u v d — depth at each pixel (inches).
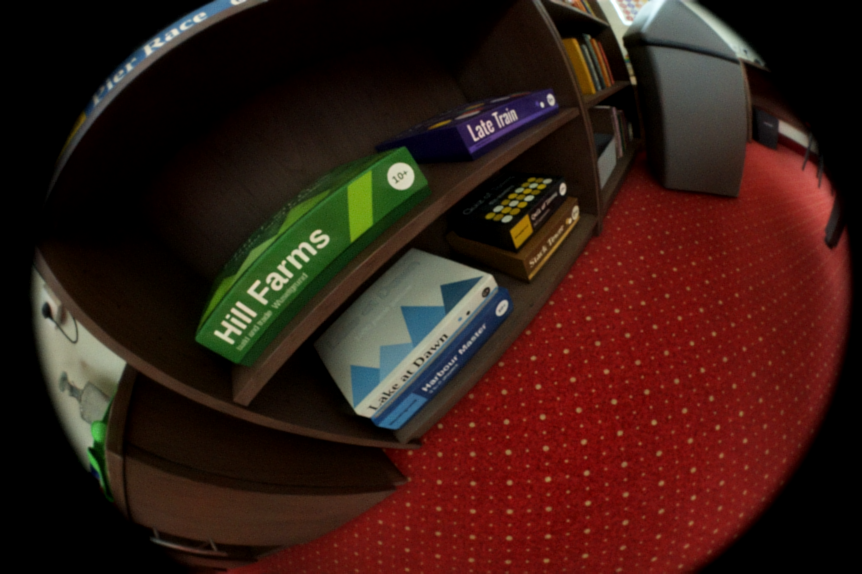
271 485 6.93
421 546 10.87
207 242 12.26
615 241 23.59
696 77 7.58
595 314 19.78
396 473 16.28
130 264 5.47
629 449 11.26
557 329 20.63
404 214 10.29
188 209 10.34
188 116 5.52
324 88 12.35
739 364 9.38
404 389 15.57
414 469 16.82
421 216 9.82
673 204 22.39
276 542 7.71
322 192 9.33
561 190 19.69
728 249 15.02
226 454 6.50
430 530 12.03
